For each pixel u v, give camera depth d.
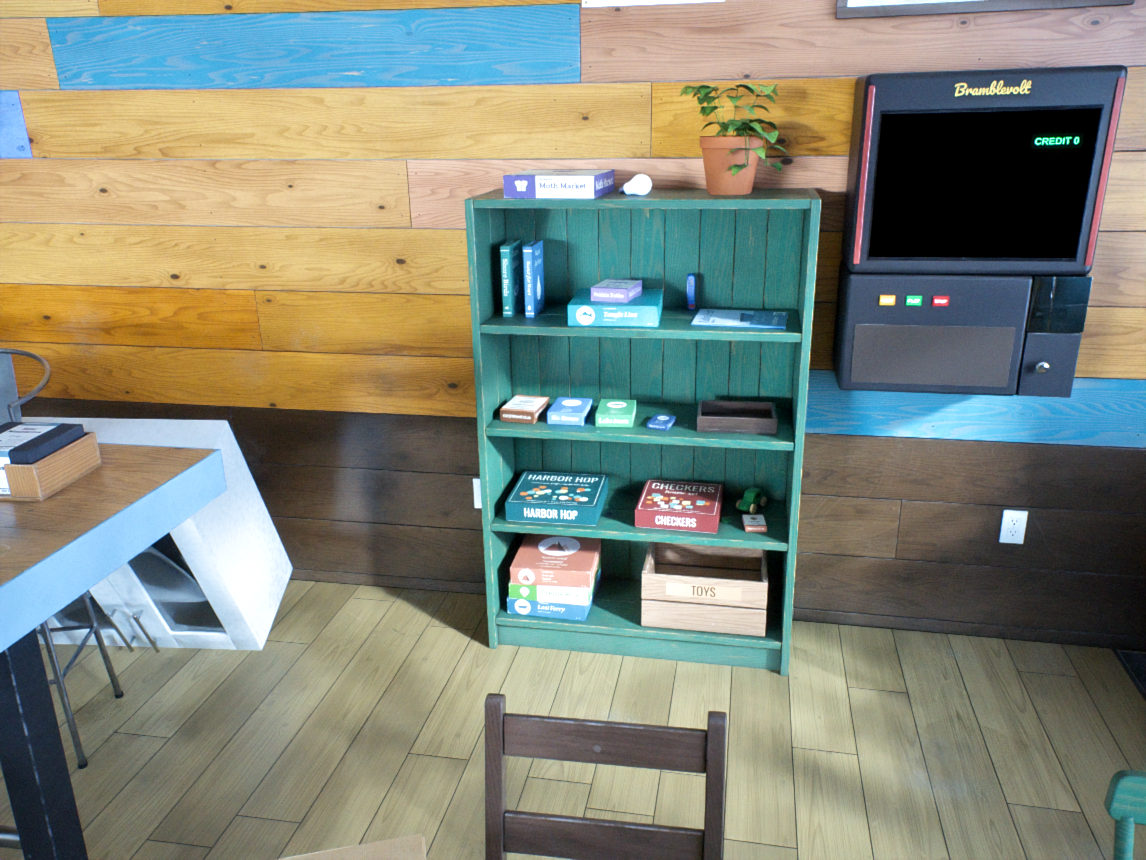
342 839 2.353
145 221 3.255
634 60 2.783
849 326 2.626
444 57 2.882
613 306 2.718
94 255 3.336
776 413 2.825
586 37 2.787
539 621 3.089
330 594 3.528
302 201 3.124
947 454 3.000
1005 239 2.476
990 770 2.559
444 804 2.460
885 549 3.145
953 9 2.565
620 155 2.879
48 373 2.487
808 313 2.585
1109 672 2.985
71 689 2.988
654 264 2.959
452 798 2.481
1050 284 2.494
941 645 3.137
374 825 2.395
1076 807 2.427
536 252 2.861
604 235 2.958
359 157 3.036
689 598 2.979
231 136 3.094
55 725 1.950
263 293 3.262
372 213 3.092
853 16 2.614
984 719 2.765
